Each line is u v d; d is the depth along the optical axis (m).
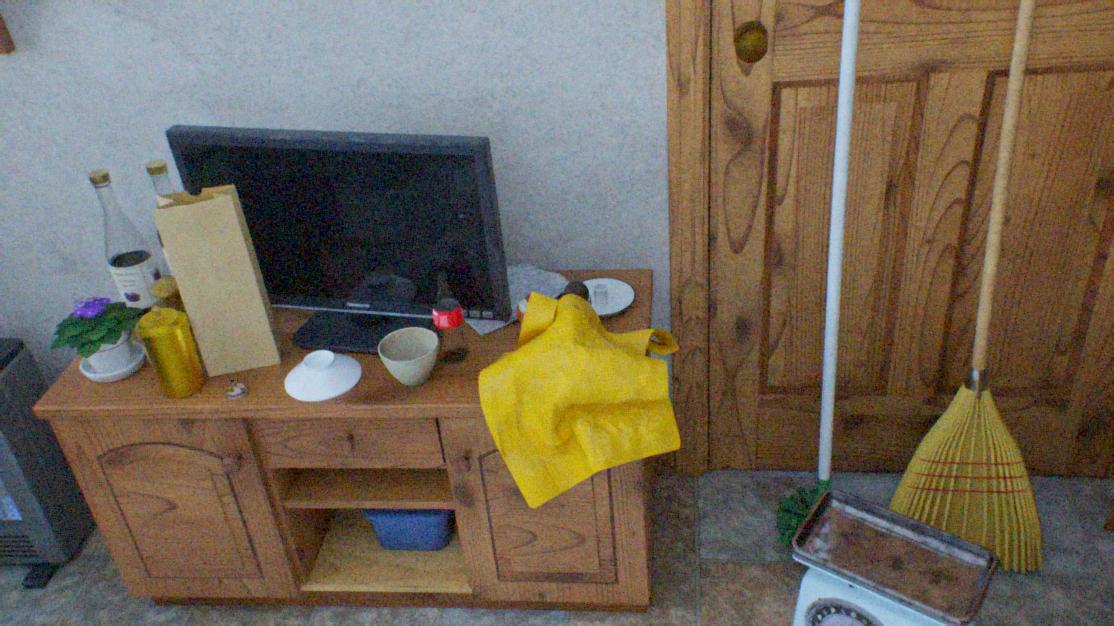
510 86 1.829
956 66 1.739
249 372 1.799
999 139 1.811
